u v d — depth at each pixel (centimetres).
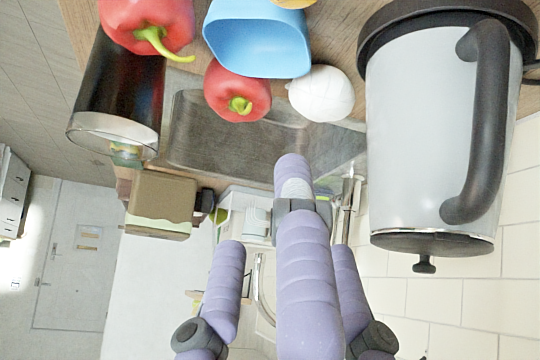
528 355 51.6
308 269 8.9
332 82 47.8
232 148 107.1
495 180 28.4
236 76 46.1
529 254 53.8
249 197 119.6
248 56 45.4
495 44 29.1
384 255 87.4
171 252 286.3
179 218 109.9
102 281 577.0
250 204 128.6
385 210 37.8
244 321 200.6
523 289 53.8
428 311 71.0
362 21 41.4
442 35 36.0
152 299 278.7
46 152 445.2
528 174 55.9
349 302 15.2
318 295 8.4
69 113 324.4
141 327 274.4
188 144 103.2
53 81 270.9
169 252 285.8
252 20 42.2
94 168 492.3
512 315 54.8
